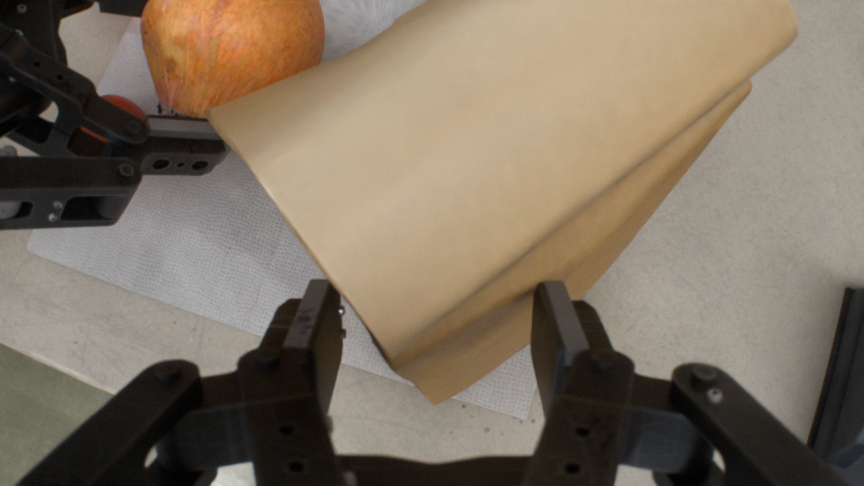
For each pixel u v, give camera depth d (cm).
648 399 12.6
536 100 11.6
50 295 34.4
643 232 34.5
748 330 33.1
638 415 12.4
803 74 36.7
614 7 11.9
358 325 33.5
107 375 33.3
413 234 11.4
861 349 29.7
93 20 38.9
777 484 9.4
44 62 19.9
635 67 12.0
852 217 34.4
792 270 33.8
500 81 11.5
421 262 11.5
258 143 11.6
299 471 9.5
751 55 12.9
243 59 23.5
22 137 21.3
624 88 12.0
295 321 14.6
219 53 23.2
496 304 15.9
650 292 33.7
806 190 34.9
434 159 11.3
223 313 33.8
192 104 24.4
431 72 11.5
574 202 12.3
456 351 17.9
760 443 10.4
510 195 11.8
